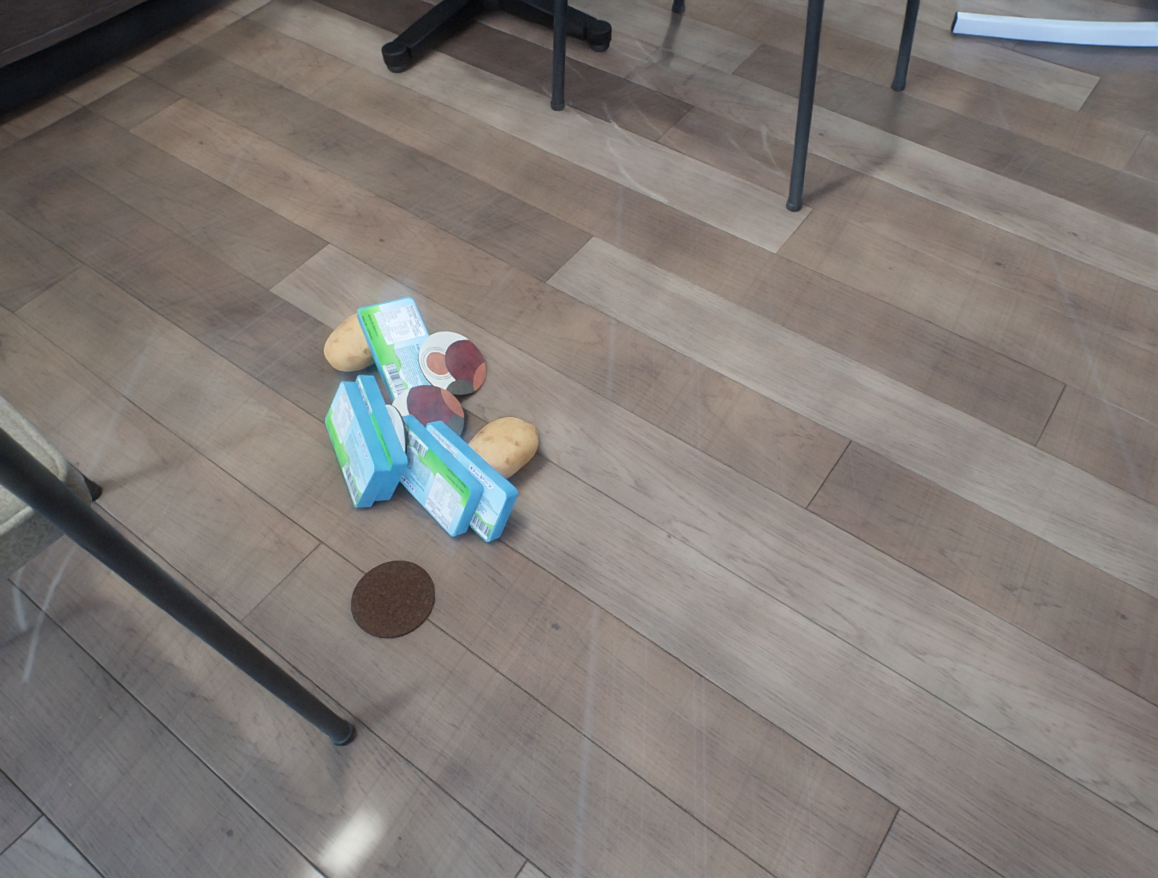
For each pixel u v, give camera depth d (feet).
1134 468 3.271
